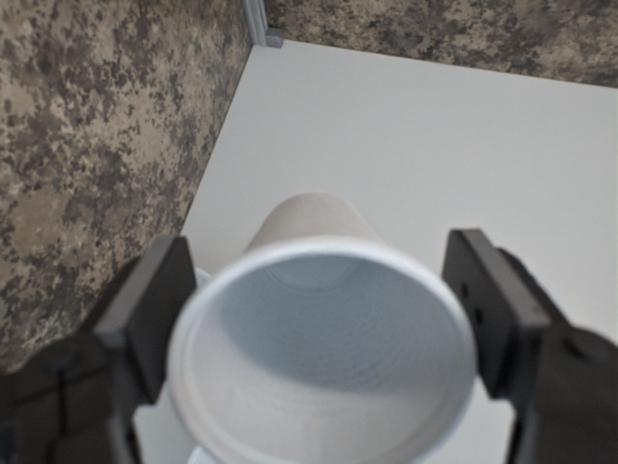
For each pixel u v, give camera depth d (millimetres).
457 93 489
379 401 115
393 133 476
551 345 65
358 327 144
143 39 316
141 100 330
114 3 278
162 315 88
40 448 53
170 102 372
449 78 497
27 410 58
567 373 60
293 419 115
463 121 475
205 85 431
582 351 62
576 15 408
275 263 169
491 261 87
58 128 255
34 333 273
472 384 88
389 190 451
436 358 101
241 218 451
